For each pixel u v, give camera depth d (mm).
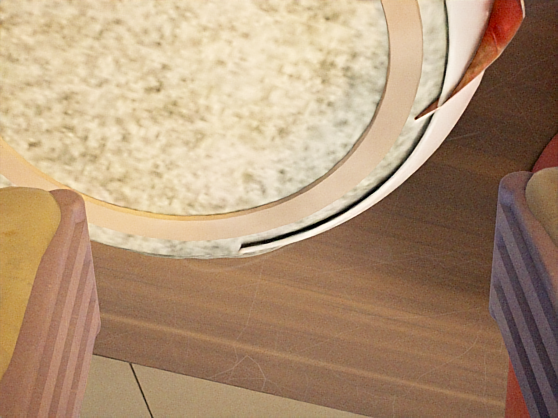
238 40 164
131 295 327
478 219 304
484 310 326
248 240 189
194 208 185
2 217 100
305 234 187
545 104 280
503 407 353
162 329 336
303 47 164
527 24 266
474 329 331
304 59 166
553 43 269
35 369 87
